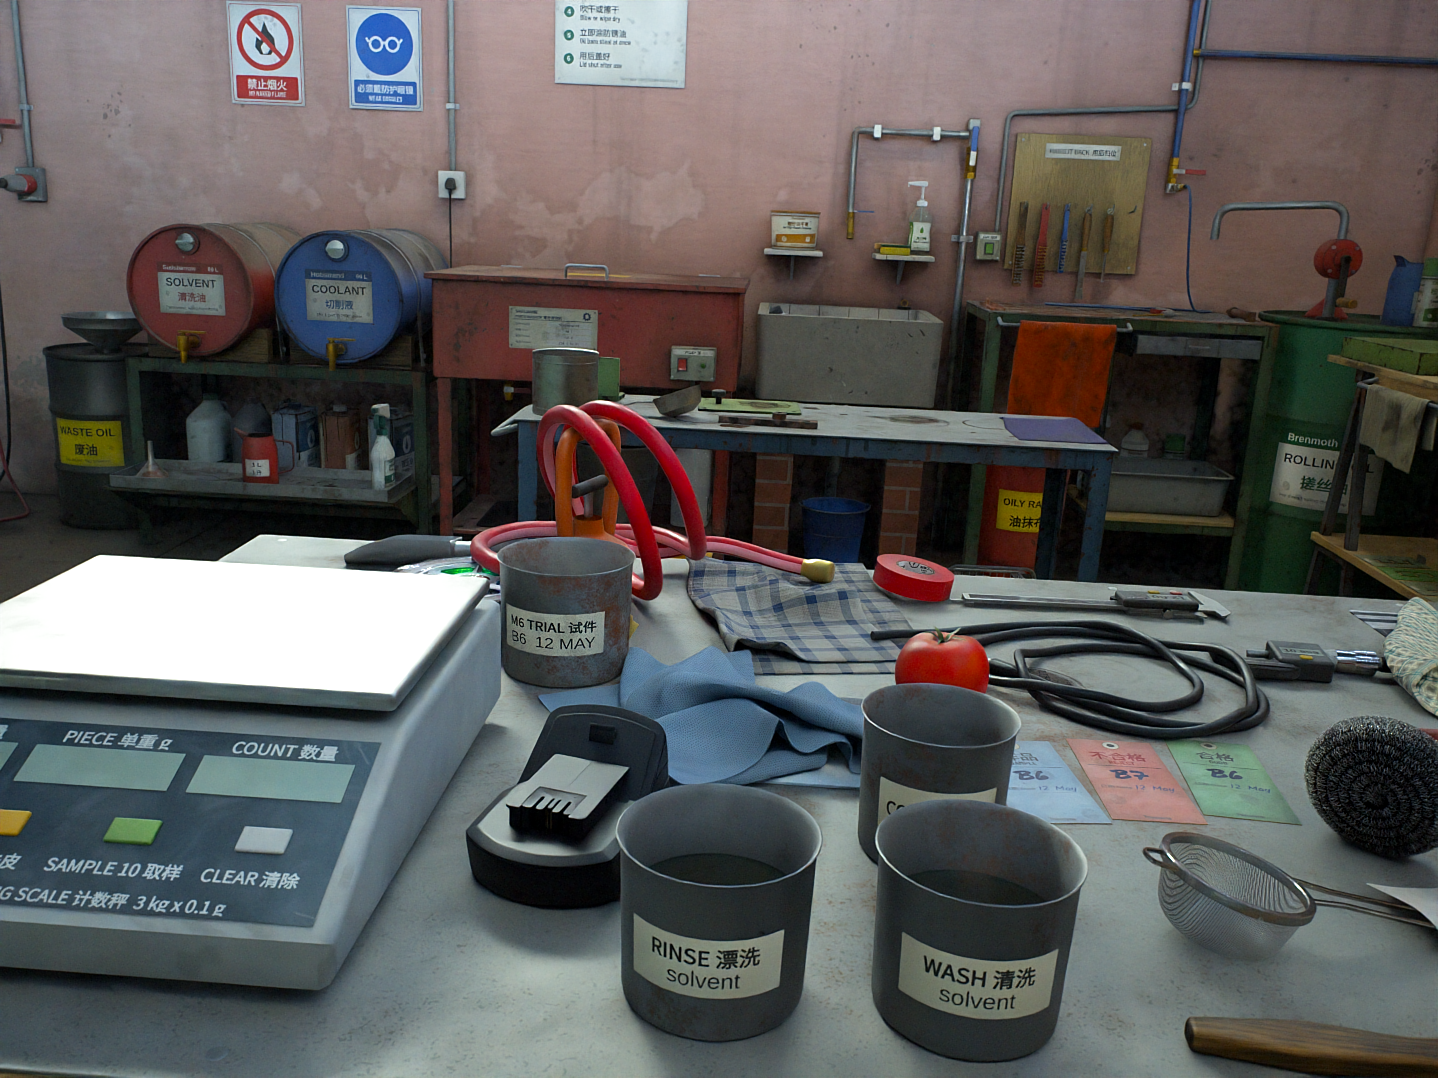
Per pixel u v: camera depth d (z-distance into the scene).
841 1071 0.477
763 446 2.117
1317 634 1.031
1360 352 3.189
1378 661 0.932
